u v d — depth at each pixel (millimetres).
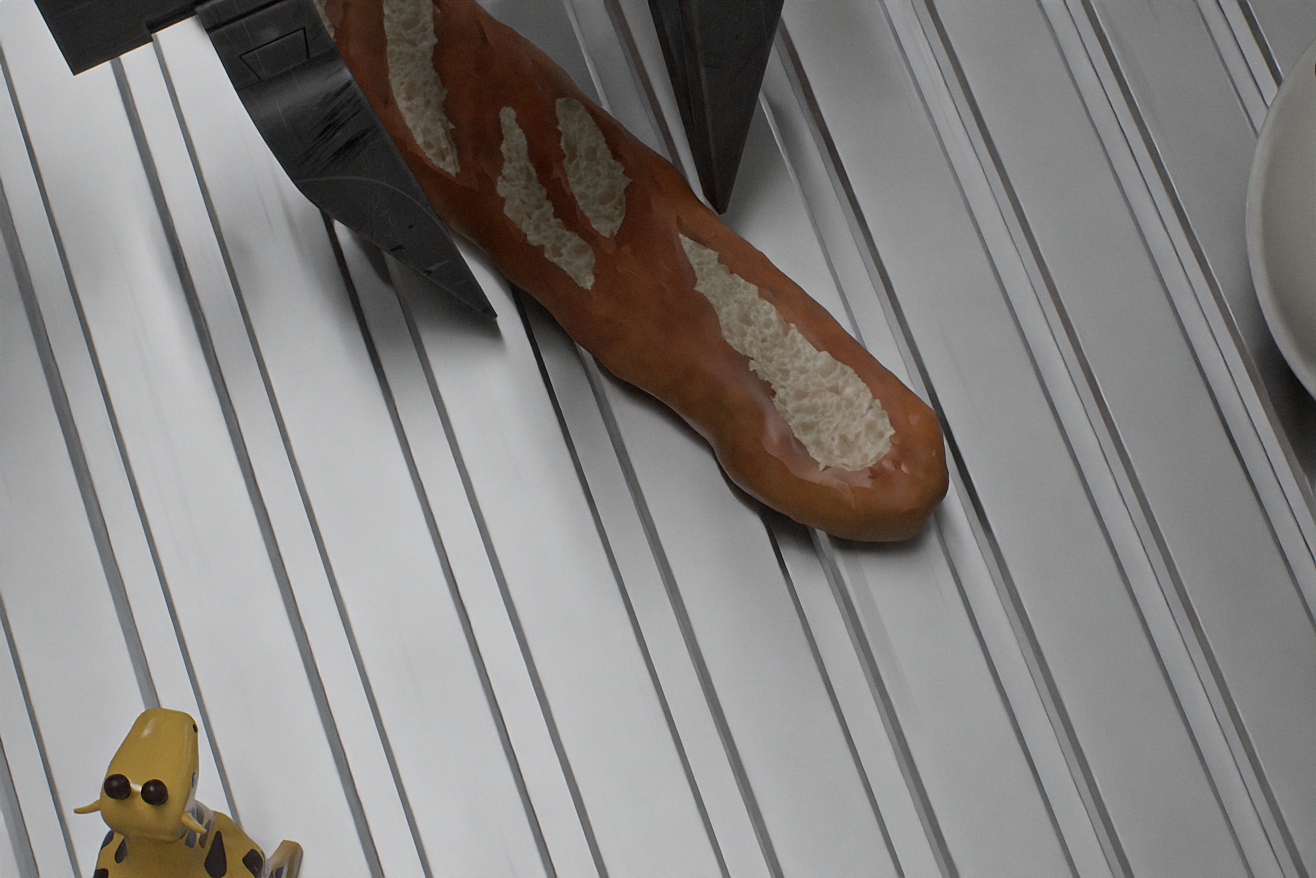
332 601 523
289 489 530
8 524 514
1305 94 473
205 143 540
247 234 534
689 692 517
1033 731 516
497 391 524
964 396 524
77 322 540
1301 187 466
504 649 520
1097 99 557
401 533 515
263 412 534
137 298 529
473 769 500
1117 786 500
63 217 534
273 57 457
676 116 542
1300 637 510
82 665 506
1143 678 507
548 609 510
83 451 532
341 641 520
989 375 525
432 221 488
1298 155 469
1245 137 542
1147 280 532
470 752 501
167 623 521
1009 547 515
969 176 552
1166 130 542
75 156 538
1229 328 530
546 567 513
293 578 524
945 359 526
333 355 526
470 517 528
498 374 525
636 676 506
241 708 504
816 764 501
